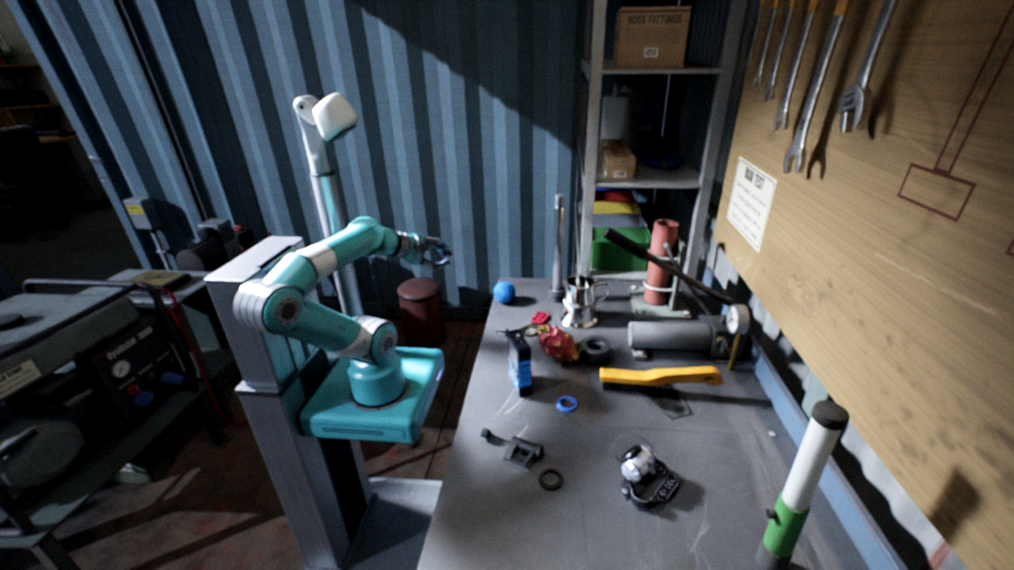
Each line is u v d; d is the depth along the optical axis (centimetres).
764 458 88.0
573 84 227.5
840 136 76.8
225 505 180.8
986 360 50.5
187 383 179.4
